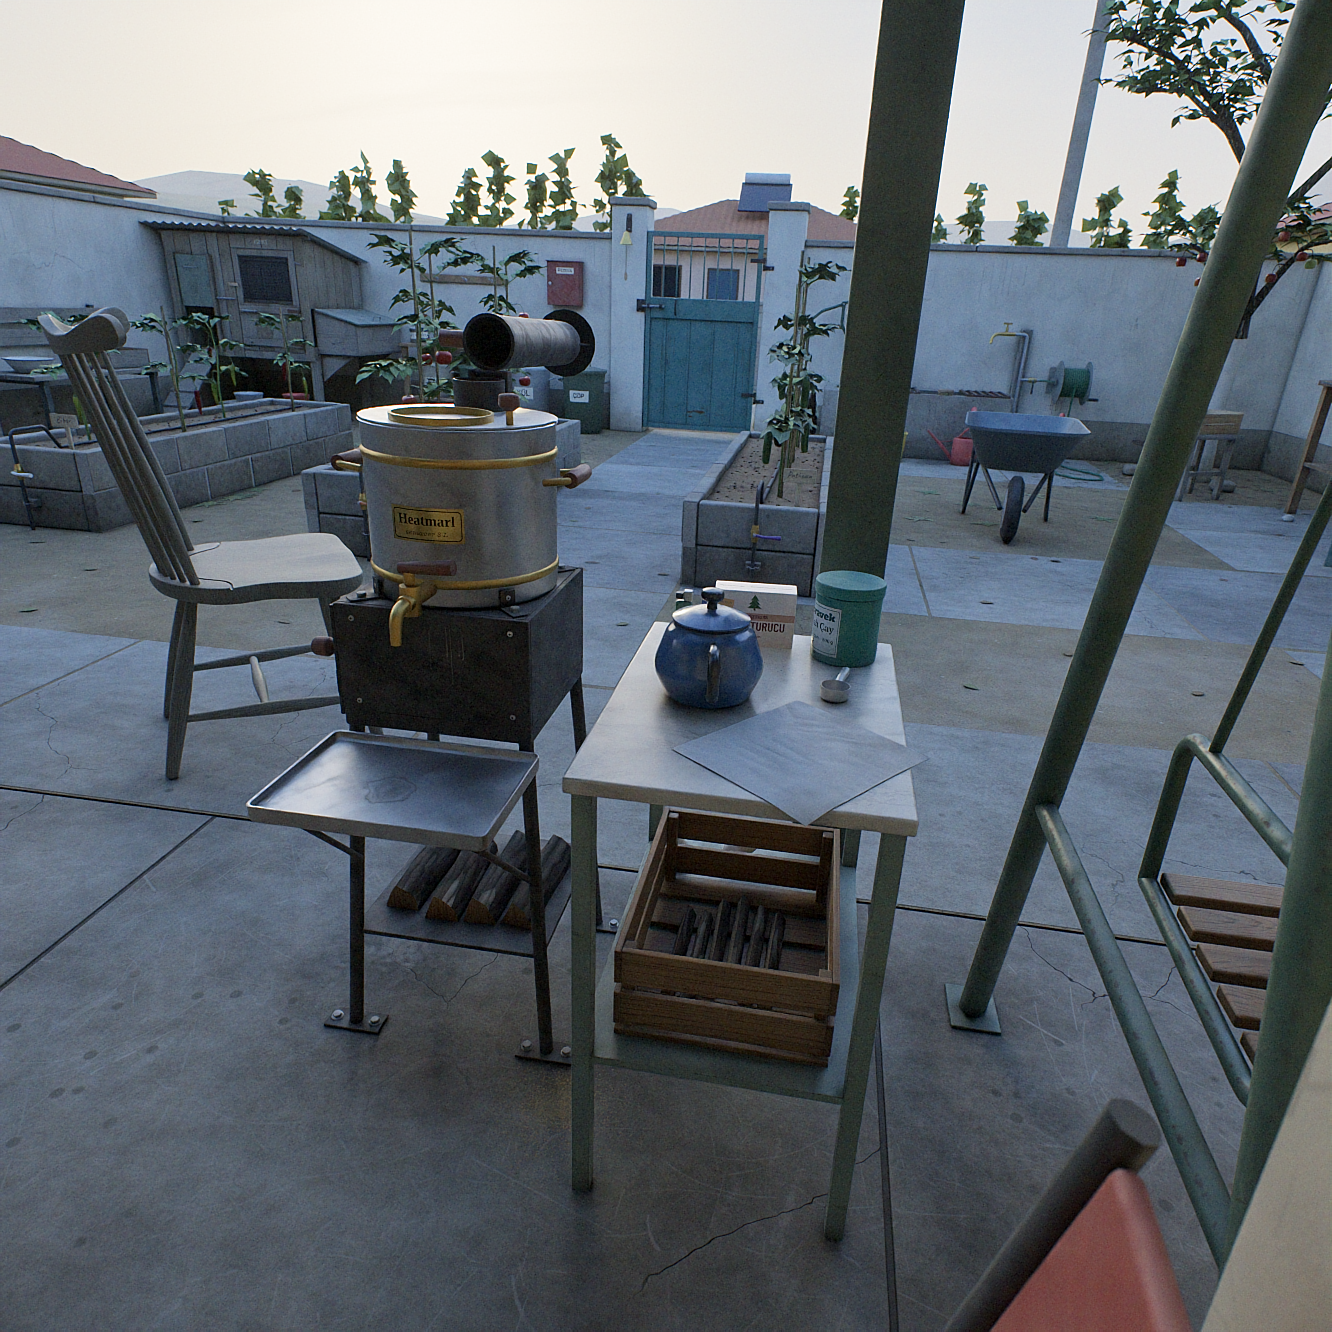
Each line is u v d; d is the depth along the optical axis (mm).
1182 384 855
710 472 4189
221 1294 1046
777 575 3616
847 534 1362
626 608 3402
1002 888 1313
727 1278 1084
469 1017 1450
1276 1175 316
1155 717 2673
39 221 6212
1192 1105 1355
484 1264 1087
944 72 1129
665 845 1399
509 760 1216
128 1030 1400
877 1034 1459
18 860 1791
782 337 7523
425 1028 1425
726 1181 1201
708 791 924
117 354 6470
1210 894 1138
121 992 1474
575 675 1414
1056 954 1658
